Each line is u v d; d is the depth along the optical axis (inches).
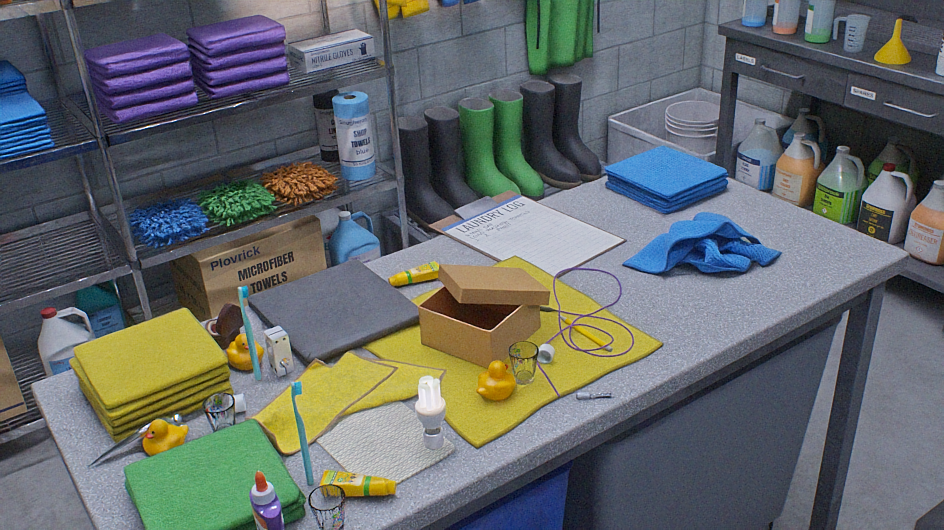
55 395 60.05
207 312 115.42
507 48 144.86
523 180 142.80
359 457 53.28
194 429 56.41
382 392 57.82
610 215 78.54
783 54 127.68
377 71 112.22
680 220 77.17
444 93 141.30
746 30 131.43
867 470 100.58
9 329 116.96
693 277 69.16
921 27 125.94
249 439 52.67
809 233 74.22
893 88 115.58
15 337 117.80
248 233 110.70
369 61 115.39
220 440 52.68
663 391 58.81
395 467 52.42
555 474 60.58
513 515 59.92
